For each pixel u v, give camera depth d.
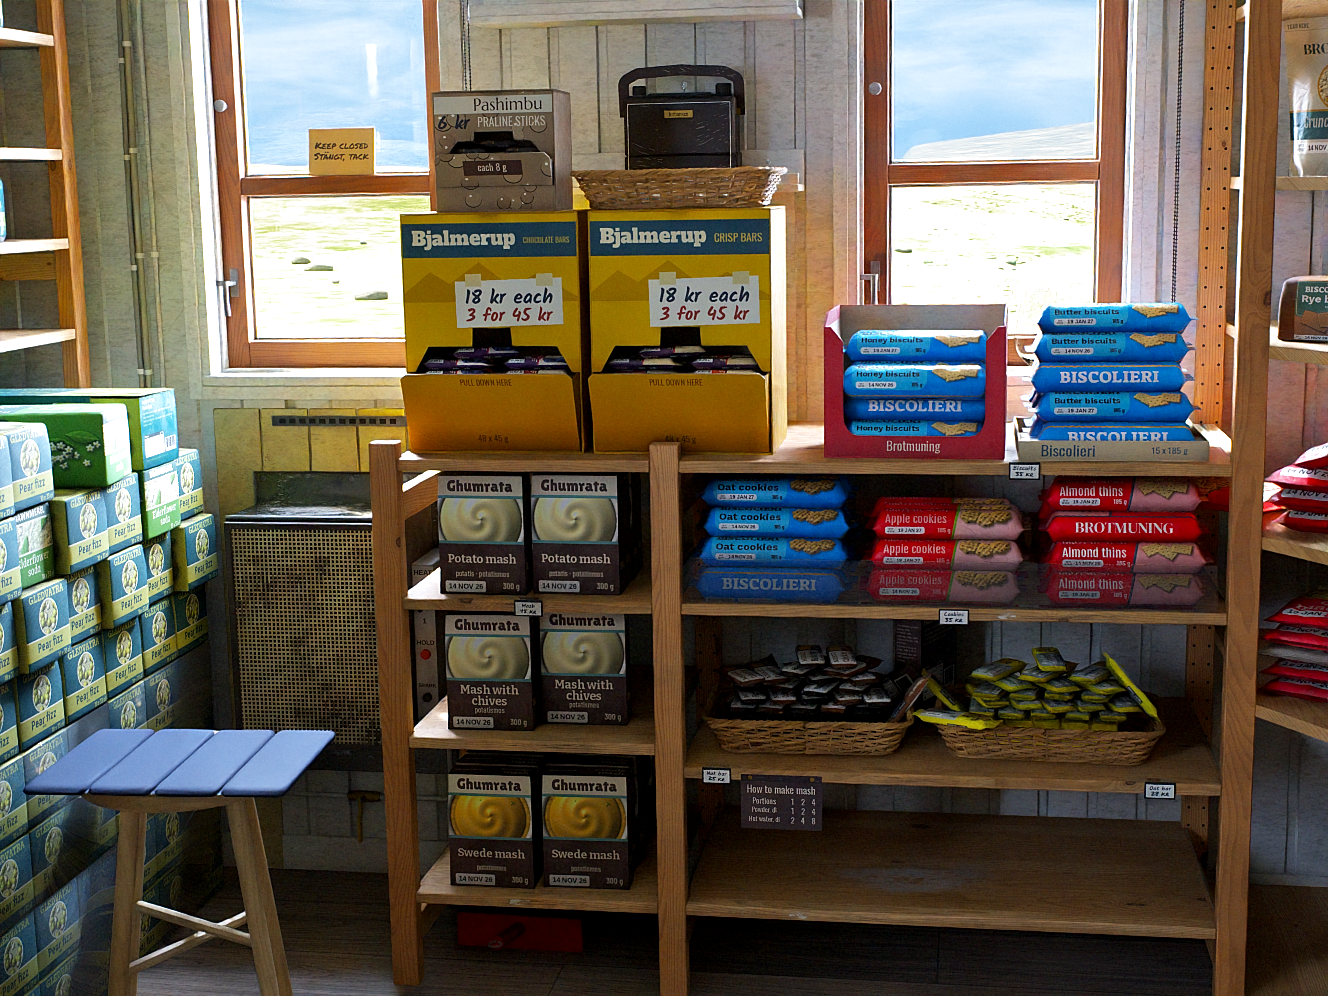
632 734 2.888
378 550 2.850
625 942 3.124
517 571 2.858
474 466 2.804
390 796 2.918
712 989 2.936
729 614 2.780
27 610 2.641
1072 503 2.760
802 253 3.151
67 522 2.747
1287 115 2.981
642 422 2.795
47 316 3.383
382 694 2.890
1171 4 2.980
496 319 2.827
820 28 3.075
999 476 3.163
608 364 2.831
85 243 3.347
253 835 2.812
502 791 2.927
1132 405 2.688
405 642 2.877
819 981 2.958
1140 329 2.749
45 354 3.397
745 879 2.971
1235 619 2.659
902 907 2.845
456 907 3.289
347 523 3.152
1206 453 2.650
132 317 3.357
